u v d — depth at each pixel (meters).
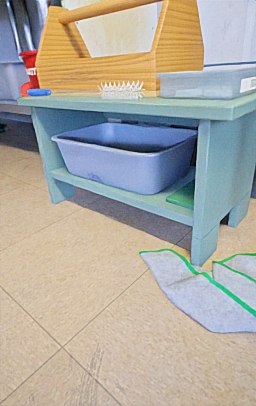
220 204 0.501
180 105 0.388
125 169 0.559
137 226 0.657
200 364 0.349
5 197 0.864
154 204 0.533
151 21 1.015
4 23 1.863
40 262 0.558
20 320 0.430
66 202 0.802
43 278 0.514
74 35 0.735
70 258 0.563
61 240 0.625
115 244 0.597
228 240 0.582
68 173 0.725
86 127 0.767
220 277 0.448
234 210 0.605
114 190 0.606
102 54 0.879
